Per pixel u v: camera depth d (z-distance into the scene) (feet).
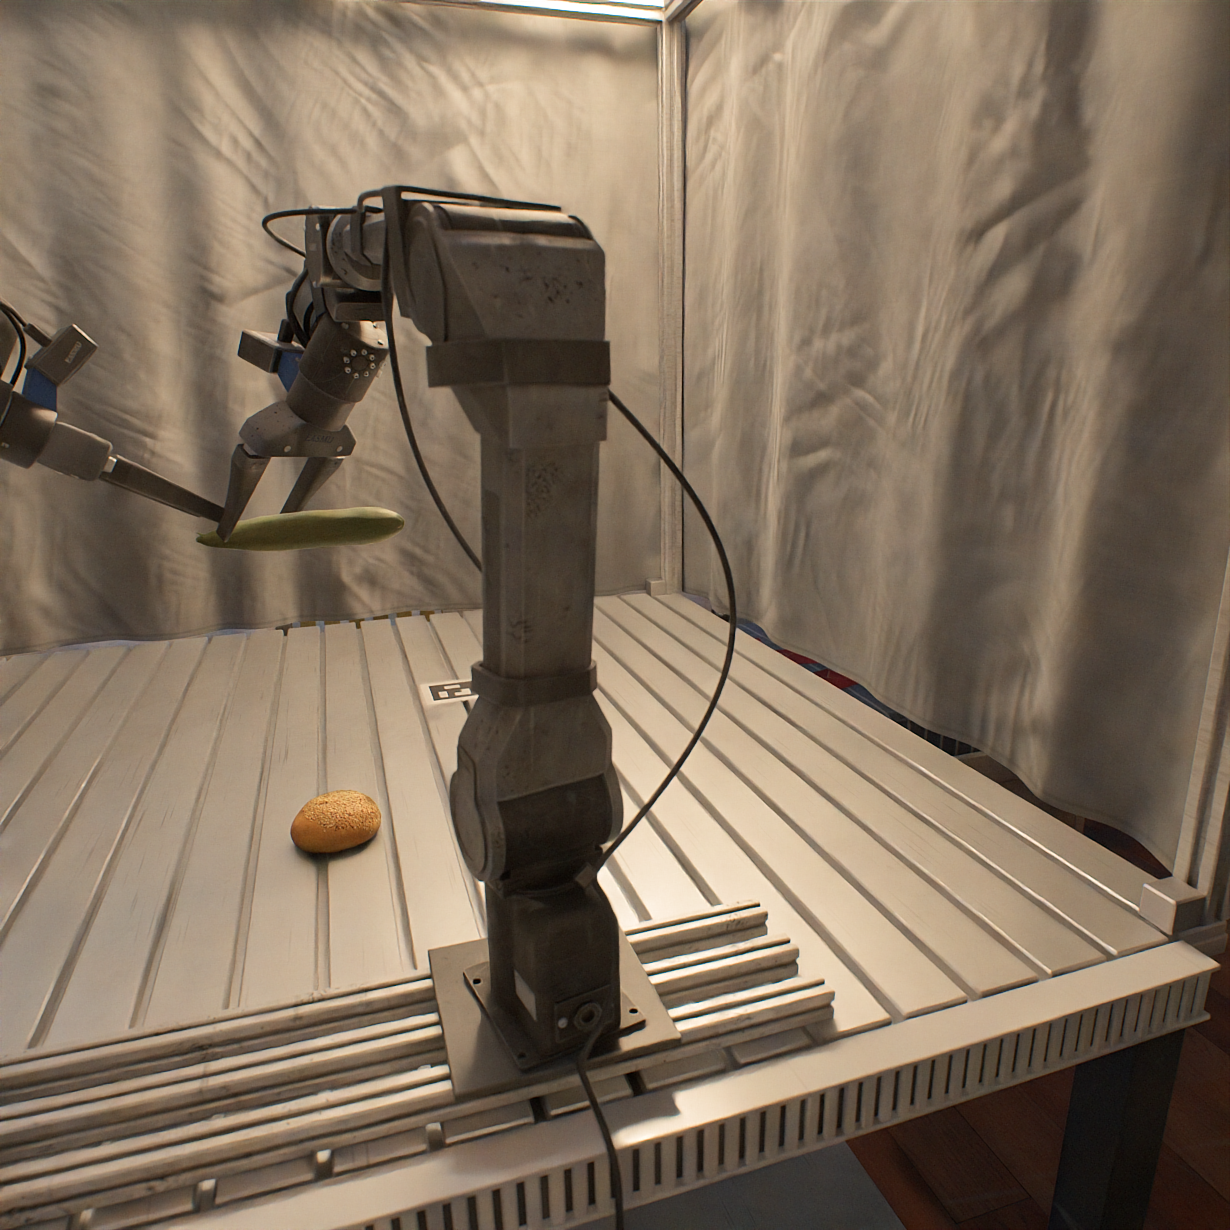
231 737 3.202
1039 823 2.473
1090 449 2.324
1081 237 2.342
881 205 3.154
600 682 3.699
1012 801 2.603
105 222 3.936
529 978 1.528
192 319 4.179
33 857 2.400
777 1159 1.595
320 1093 1.632
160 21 3.828
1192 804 1.982
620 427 4.957
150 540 4.309
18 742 3.189
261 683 3.773
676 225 4.609
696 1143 1.526
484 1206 1.416
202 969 1.928
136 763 2.994
